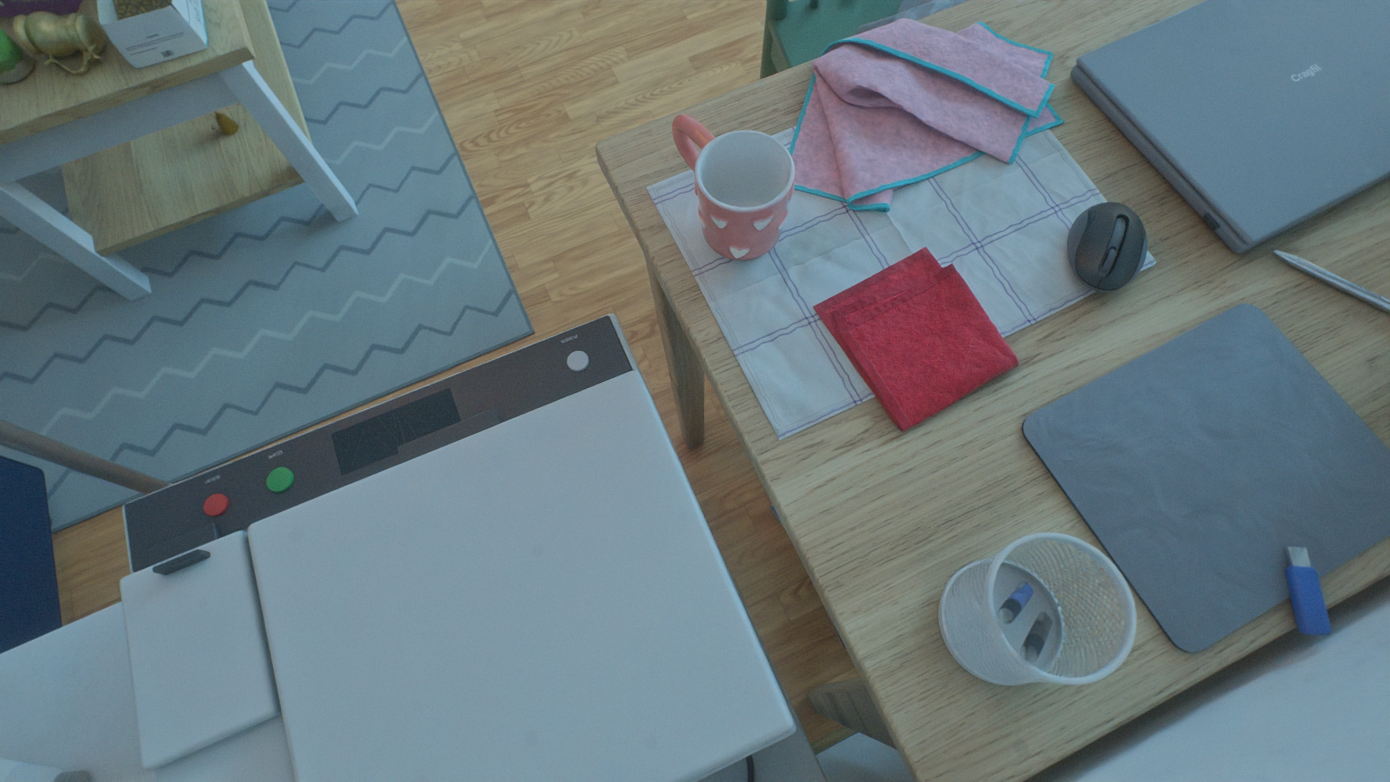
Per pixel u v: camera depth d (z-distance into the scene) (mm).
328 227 1522
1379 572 493
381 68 1685
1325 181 585
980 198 613
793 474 528
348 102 1648
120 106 1142
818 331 570
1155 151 610
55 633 703
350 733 475
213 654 499
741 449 1324
